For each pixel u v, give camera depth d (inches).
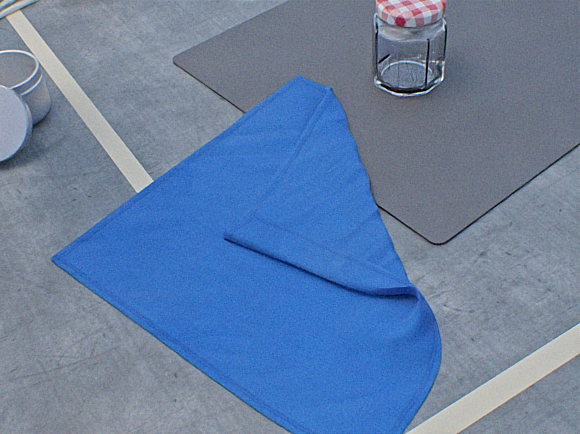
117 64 32.67
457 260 24.08
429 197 25.92
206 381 21.56
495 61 31.06
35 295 24.09
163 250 25.04
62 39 34.28
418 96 29.77
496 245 24.42
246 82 31.06
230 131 29.06
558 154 27.03
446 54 31.60
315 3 34.94
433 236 24.69
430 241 24.58
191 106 30.35
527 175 26.39
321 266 23.71
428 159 27.24
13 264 25.06
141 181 27.46
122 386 21.61
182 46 33.34
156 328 22.88
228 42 33.15
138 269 24.53
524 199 25.76
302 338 22.32
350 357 21.71
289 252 24.20
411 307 22.43
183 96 30.83
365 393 20.95
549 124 28.17
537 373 21.11
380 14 28.23
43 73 32.53
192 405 21.06
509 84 29.96
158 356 22.24
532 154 27.11
